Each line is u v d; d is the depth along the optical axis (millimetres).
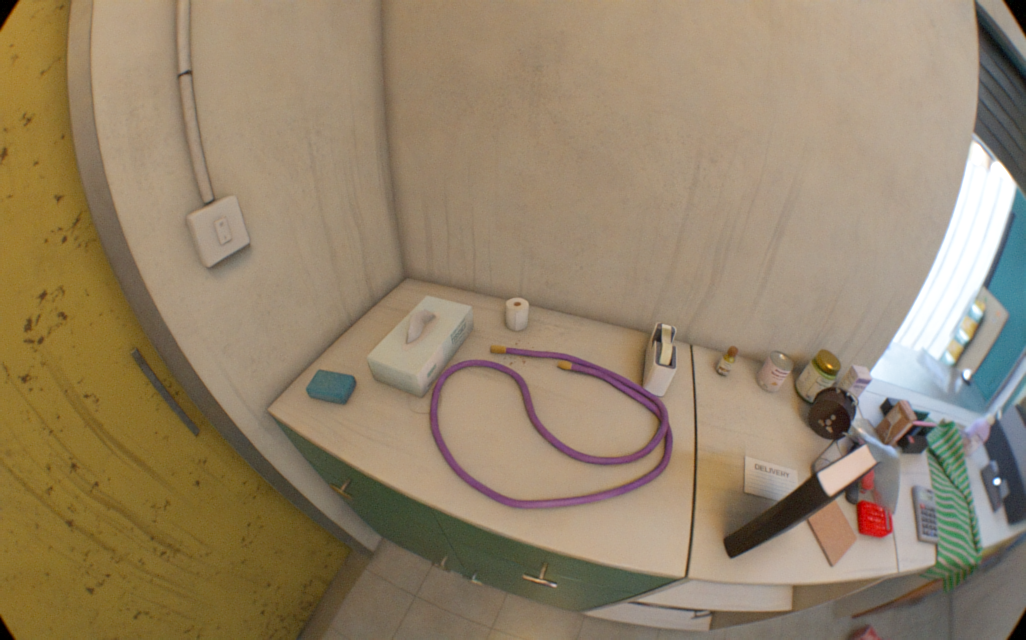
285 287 541
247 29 264
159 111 208
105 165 163
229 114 318
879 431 445
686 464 476
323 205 577
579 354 688
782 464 449
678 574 333
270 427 553
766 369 586
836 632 506
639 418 556
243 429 486
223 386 436
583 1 388
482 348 696
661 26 374
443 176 699
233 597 466
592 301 759
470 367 651
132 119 174
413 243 844
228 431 447
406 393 592
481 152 637
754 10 282
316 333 648
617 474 470
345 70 487
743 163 462
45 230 114
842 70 263
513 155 620
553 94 519
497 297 852
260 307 494
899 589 335
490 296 851
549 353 670
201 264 361
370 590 909
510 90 538
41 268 119
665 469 472
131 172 205
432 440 516
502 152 623
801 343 598
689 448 500
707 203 535
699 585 539
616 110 499
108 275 242
